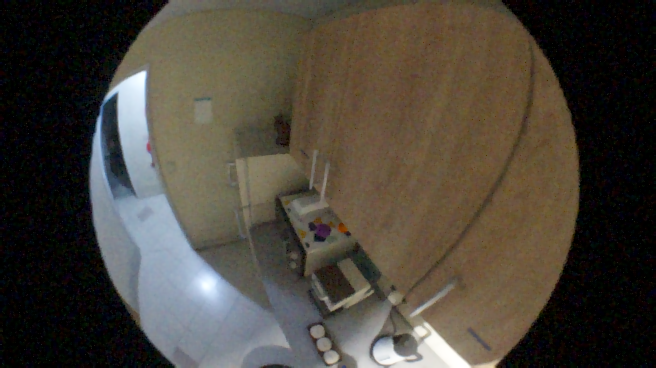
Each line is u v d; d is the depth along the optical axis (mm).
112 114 1629
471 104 209
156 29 422
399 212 373
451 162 258
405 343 474
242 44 982
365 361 546
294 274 924
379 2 589
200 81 967
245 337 1061
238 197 1692
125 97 1057
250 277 1614
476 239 228
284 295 801
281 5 822
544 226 121
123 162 2477
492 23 117
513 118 156
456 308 250
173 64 755
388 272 423
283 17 994
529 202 148
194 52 809
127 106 1170
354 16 371
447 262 277
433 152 285
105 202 623
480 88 188
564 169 84
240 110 1272
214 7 638
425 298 321
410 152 328
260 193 1089
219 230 1759
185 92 939
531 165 142
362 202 483
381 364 520
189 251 1613
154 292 966
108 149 1729
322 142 632
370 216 461
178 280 1258
